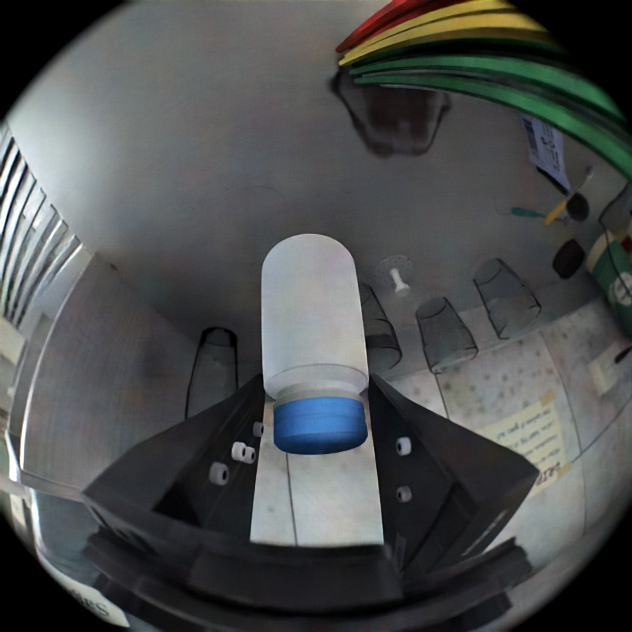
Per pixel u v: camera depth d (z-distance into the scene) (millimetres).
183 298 254
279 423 80
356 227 206
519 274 279
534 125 76
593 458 115
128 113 81
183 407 268
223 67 78
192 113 102
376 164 155
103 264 179
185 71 72
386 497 64
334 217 196
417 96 103
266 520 253
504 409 253
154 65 57
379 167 158
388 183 170
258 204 177
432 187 172
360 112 119
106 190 125
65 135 61
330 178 165
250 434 76
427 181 167
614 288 166
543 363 260
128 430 168
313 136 134
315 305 99
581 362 220
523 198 167
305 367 84
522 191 160
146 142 107
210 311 280
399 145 141
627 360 142
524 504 152
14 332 255
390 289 284
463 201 182
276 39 66
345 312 102
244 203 174
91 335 154
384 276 262
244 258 222
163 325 272
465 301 324
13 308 181
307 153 145
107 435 139
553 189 146
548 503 128
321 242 126
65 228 132
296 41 69
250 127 122
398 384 332
